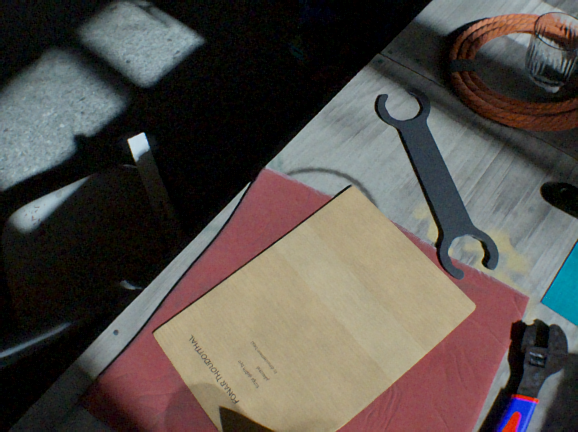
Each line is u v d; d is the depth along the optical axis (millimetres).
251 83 2163
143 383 589
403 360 581
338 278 639
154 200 1181
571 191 667
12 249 1341
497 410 548
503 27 813
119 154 2024
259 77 2177
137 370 597
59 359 1043
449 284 623
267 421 554
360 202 691
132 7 2486
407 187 704
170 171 1964
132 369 598
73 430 565
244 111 2088
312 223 680
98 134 2085
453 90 784
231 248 673
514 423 526
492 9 871
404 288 626
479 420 544
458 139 738
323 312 618
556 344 566
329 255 656
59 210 1399
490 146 728
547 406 544
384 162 727
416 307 613
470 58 786
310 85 1998
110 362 606
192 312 628
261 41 2288
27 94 2240
